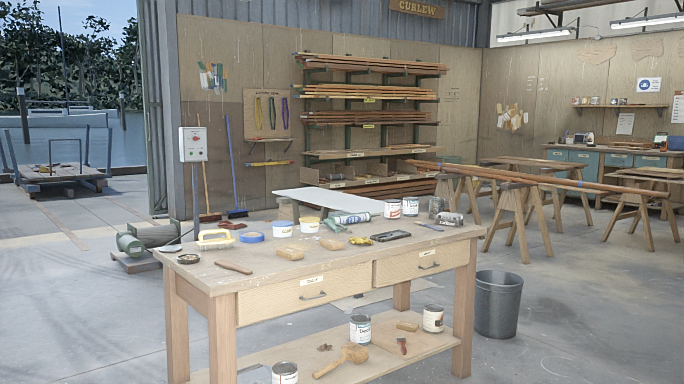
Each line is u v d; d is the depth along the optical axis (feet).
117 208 23.295
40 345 10.238
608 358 9.916
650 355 10.075
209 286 5.786
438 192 18.166
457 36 30.208
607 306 12.466
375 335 9.036
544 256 16.496
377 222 8.988
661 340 10.726
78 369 9.324
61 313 11.761
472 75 30.357
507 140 29.825
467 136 30.876
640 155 22.349
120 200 25.190
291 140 22.663
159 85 20.940
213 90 20.873
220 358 6.073
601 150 23.477
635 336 10.882
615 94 24.942
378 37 25.663
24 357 9.768
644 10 24.364
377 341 8.809
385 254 7.344
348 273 7.028
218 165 21.457
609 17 25.597
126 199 25.462
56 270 14.727
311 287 6.675
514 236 18.967
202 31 20.273
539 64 27.842
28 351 9.998
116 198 25.701
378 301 12.526
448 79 29.166
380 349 8.559
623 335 10.916
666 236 19.252
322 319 11.483
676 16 21.305
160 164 21.444
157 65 20.787
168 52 19.594
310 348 8.570
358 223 8.898
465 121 30.570
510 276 11.141
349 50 24.698
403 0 26.580
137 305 12.219
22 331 10.856
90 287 13.393
